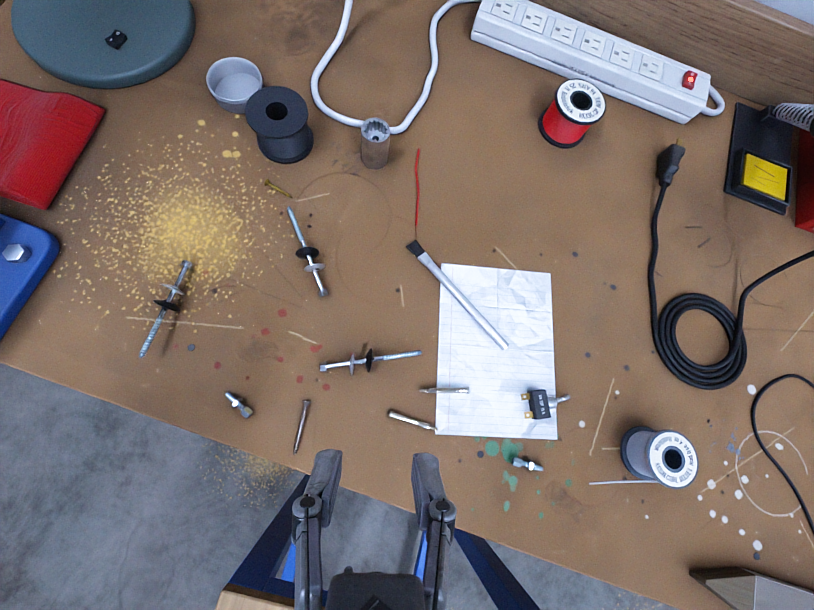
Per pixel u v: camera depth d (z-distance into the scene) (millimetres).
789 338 430
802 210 466
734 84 499
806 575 368
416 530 1148
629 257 430
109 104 399
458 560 1142
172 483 1100
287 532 501
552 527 350
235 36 438
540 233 424
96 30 390
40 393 1115
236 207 388
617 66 453
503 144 447
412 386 366
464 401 368
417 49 465
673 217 451
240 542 1085
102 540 1047
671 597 348
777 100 500
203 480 1112
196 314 358
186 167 392
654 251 431
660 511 366
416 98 448
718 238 451
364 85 443
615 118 477
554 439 370
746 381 410
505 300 398
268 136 363
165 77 414
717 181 472
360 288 383
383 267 392
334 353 365
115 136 391
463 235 412
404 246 400
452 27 480
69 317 344
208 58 427
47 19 389
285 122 369
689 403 396
